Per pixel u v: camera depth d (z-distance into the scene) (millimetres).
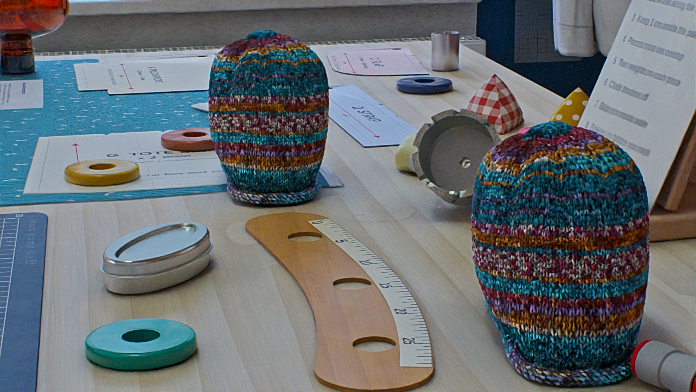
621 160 764
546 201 738
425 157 1059
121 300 866
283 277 907
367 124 1353
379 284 881
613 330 730
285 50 1100
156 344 765
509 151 771
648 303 852
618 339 732
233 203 1083
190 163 1208
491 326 816
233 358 771
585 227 733
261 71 1083
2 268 920
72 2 2819
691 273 908
